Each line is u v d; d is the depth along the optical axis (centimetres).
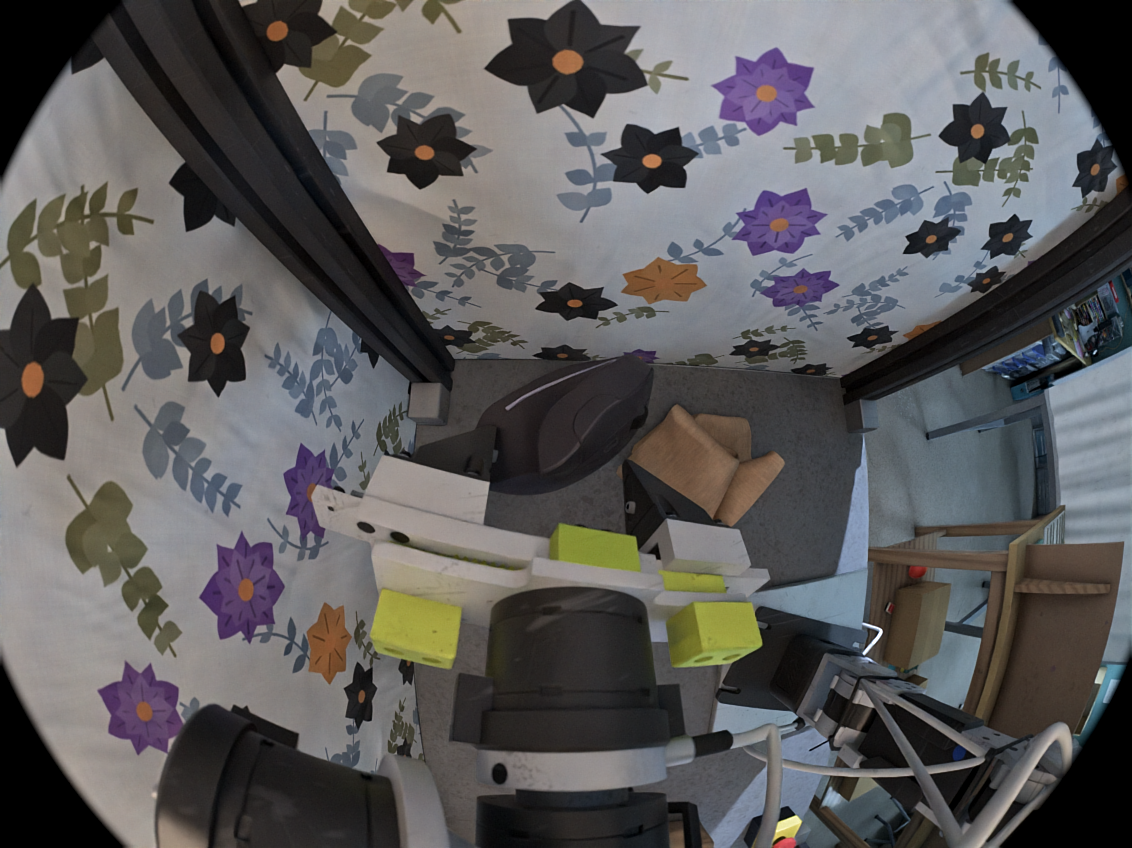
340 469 25.2
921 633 70.3
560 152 15.3
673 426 36.8
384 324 25.4
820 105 9.7
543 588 10.8
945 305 21.4
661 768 7.1
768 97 10.3
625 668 9.0
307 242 15.2
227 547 12.8
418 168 15.7
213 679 9.2
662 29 8.2
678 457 37.4
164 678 6.2
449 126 13.3
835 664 26.5
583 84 11.3
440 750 32.7
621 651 9.4
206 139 7.1
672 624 12.6
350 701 21.1
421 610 11.3
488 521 39.6
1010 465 118.3
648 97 11.7
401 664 32.2
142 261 6.8
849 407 41.8
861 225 16.5
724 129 12.8
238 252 12.7
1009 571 34.9
